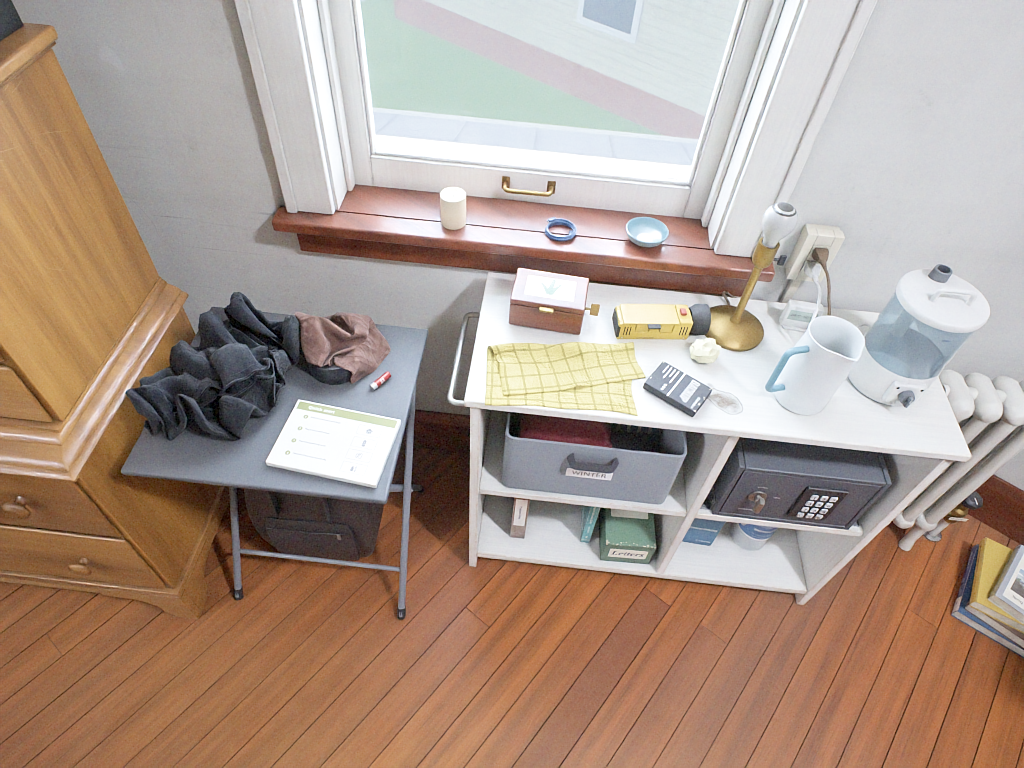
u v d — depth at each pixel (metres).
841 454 1.374
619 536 1.692
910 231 1.311
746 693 1.634
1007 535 1.949
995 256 1.335
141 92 1.248
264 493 1.517
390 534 1.860
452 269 1.507
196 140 1.316
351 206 1.424
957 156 1.184
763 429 1.217
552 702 1.599
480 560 1.823
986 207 1.254
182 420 1.176
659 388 1.239
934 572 1.867
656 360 1.314
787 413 1.244
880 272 1.394
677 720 1.586
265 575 1.766
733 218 1.307
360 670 1.624
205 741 1.509
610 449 1.354
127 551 1.397
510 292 1.421
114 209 1.230
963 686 1.670
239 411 1.191
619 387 1.263
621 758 1.528
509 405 1.222
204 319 1.247
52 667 1.594
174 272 1.604
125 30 1.161
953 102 1.112
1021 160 1.177
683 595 1.788
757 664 1.684
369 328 1.393
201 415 1.170
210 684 1.587
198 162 1.355
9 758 1.469
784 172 1.221
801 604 1.783
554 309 1.298
